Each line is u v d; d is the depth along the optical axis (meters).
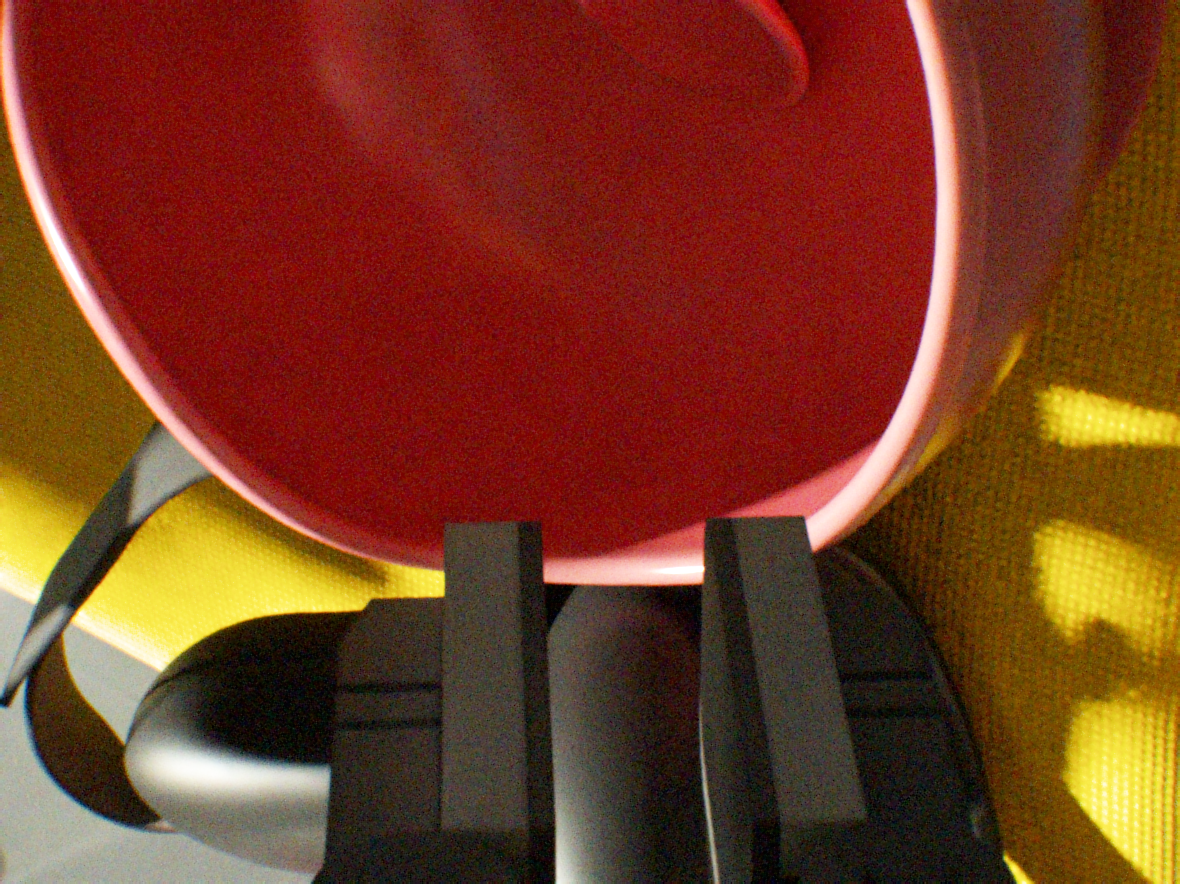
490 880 0.156
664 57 0.332
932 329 0.267
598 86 0.346
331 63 0.348
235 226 0.338
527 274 0.352
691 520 0.319
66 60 0.314
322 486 0.318
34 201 0.293
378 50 0.350
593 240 0.351
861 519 0.288
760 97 0.329
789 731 0.170
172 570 0.481
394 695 0.180
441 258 0.351
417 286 0.349
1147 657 0.354
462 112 0.353
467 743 0.169
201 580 0.477
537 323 0.349
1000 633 0.368
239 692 0.392
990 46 0.258
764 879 0.164
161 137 0.332
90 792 0.417
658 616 0.313
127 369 0.293
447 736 0.170
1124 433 0.338
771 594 0.183
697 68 0.331
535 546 0.188
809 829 0.162
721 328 0.342
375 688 0.181
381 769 0.173
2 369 0.482
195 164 0.336
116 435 0.471
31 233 0.457
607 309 0.349
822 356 0.332
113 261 0.314
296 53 0.346
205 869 0.528
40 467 0.490
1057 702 0.368
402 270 0.349
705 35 0.325
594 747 0.304
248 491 0.300
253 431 0.319
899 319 0.324
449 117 0.353
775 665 0.176
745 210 0.340
